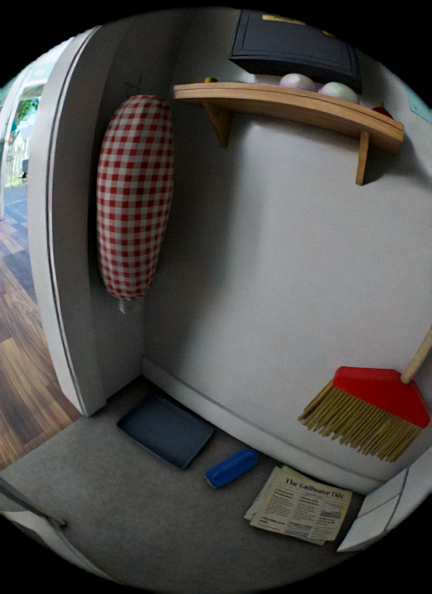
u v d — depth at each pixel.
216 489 0.569
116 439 0.653
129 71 0.340
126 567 0.289
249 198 0.467
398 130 0.181
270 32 0.206
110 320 0.654
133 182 0.381
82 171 0.392
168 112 0.354
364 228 0.366
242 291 0.552
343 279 0.420
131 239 0.429
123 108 0.331
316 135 0.347
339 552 0.313
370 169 0.319
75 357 0.569
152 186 0.399
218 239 0.539
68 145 0.338
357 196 0.352
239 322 0.586
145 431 0.696
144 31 0.266
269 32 0.207
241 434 0.705
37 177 0.368
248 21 0.201
